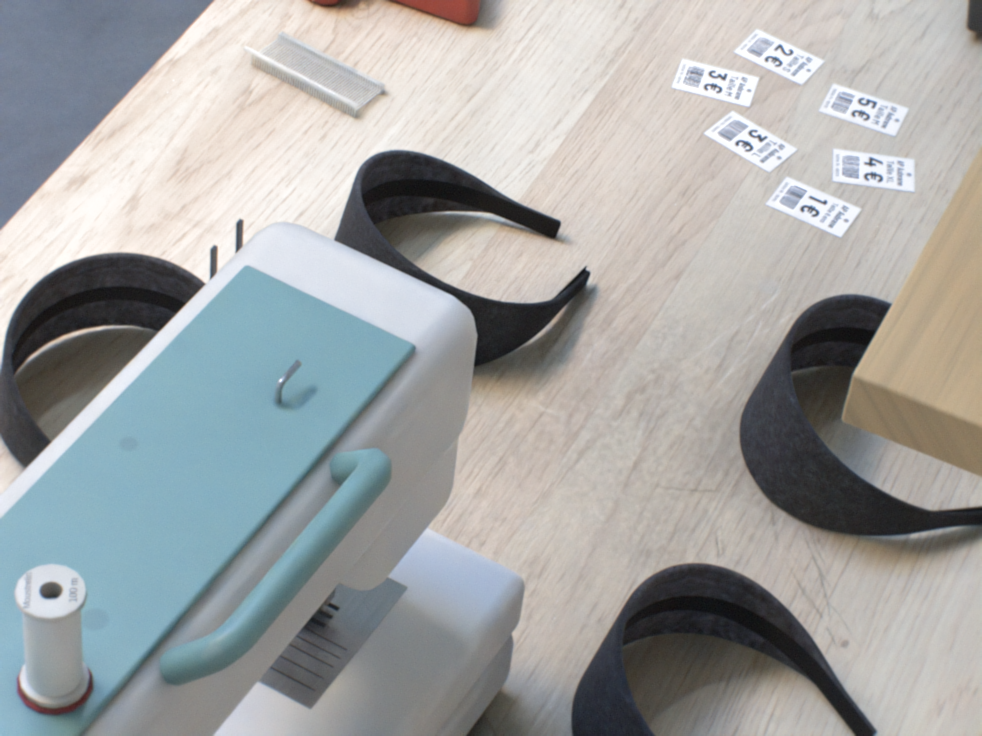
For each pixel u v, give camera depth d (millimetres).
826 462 1452
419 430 1163
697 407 1540
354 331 1155
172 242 1596
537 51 1743
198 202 1621
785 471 1477
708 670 1413
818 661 1395
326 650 1289
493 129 1688
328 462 1110
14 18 2903
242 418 1116
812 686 1411
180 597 1050
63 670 996
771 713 1397
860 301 1524
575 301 1591
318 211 1625
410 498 1212
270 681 1274
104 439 1102
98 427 1106
